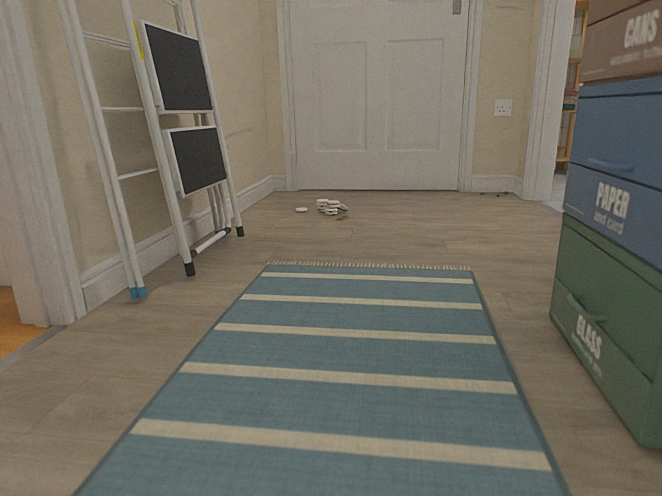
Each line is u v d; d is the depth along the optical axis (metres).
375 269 1.287
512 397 0.709
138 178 1.271
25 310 0.990
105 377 0.791
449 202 2.181
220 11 1.820
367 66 2.332
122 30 1.183
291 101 2.430
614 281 0.680
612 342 0.681
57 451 0.619
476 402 0.699
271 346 0.879
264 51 2.381
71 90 1.004
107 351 0.878
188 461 0.593
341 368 0.799
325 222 1.847
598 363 0.727
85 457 0.607
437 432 0.636
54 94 0.955
